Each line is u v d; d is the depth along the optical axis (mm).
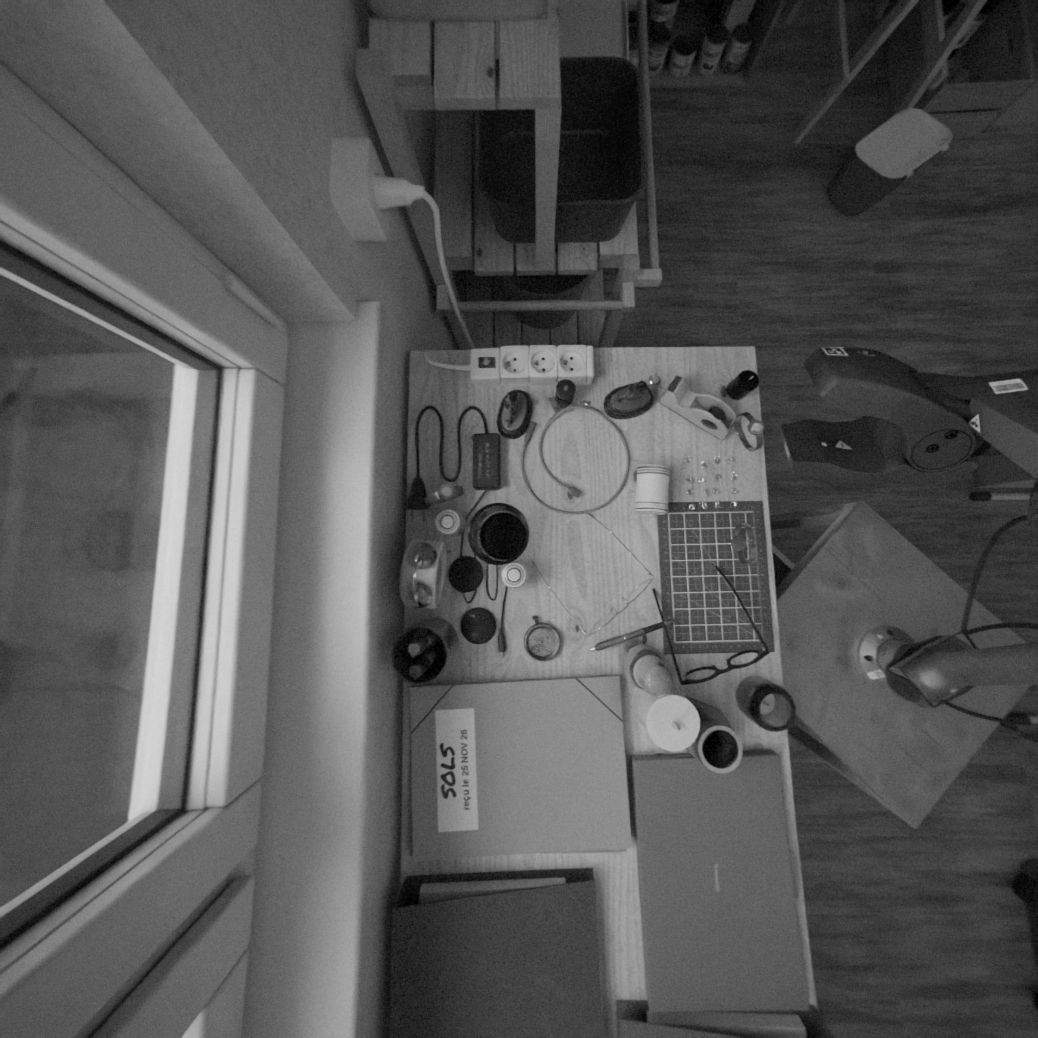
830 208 1687
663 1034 661
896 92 1713
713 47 1649
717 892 694
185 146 350
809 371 401
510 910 671
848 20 1788
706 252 1660
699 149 1715
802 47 1773
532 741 717
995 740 1451
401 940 648
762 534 787
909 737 840
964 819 1421
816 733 840
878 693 850
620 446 807
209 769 447
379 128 642
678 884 695
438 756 713
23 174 279
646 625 768
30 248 307
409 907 654
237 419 491
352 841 529
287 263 489
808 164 1709
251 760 480
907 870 1401
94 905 330
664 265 1652
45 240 299
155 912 365
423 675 694
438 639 758
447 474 798
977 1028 1353
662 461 804
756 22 1654
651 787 712
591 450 806
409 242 886
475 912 664
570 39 1049
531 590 774
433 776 709
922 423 361
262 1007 508
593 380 822
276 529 535
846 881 1395
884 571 879
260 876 524
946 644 750
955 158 1715
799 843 1407
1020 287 1650
